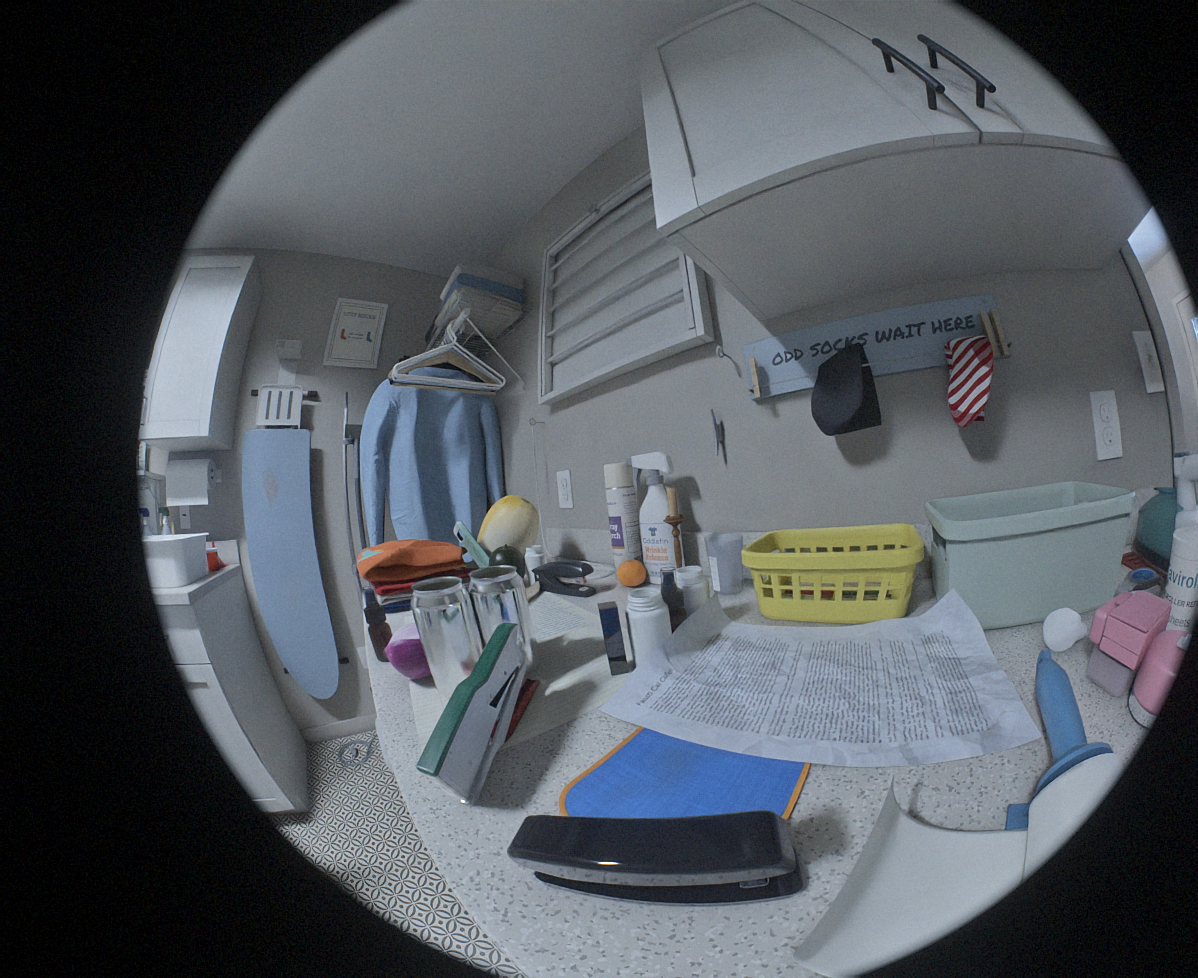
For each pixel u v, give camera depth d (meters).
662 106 0.293
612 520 0.658
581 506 0.886
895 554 0.285
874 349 0.439
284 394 0.636
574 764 0.159
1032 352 0.281
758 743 0.171
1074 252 0.151
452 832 0.070
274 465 0.595
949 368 0.356
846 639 0.296
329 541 0.839
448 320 0.936
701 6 0.238
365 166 0.450
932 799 0.074
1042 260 0.212
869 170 0.191
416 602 0.215
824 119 0.182
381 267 1.024
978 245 0.250
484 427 1.132
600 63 0.442
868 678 0.217
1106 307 0.151
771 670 0.268
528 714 0.214
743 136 0.238
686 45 0.264
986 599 0.210
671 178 0.288
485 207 0.987
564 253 0.933
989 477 0.347
